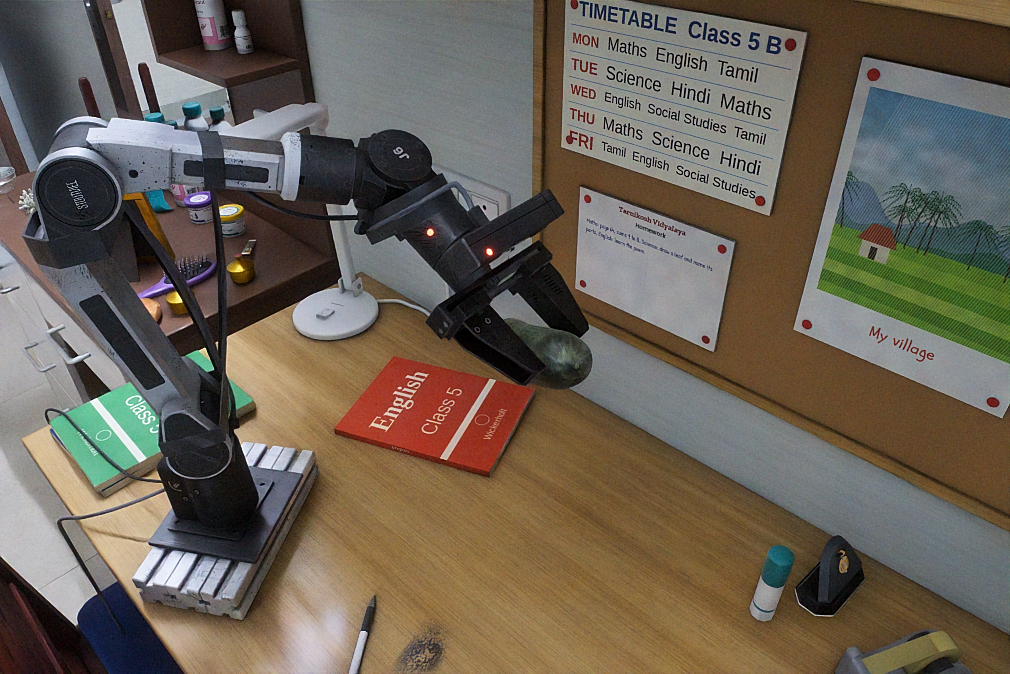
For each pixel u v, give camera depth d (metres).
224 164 0.582
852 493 0.787
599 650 0.721
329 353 1.123
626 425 0.985
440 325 0.596
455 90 0.941
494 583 0.786
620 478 0.907
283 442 0.966
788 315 0.733
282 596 0.775
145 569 0.755
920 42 0.541
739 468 0.889
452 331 0.608
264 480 0.844
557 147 0.849
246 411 1.012
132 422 0.968
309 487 0.892
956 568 0.734
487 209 0.991
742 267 0.746
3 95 2.543
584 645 0.725
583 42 0.752
